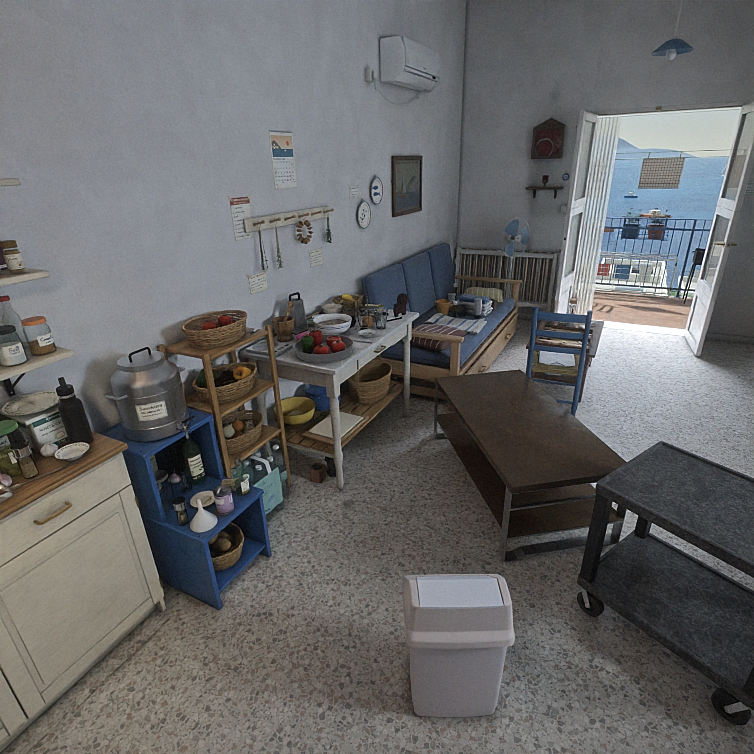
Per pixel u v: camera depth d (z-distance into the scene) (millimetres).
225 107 2334
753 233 4425
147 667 1844
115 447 1688
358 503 2698
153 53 1961
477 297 4474
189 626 2004
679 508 1648
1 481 1466
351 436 2881
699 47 4113
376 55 3459
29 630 1545
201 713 1683
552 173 4992
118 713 1691
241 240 2580
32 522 1491
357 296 3464
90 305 1906
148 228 2076
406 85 3832
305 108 2863
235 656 1875
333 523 2554
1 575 1438
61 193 1741
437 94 4516
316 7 2798
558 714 1646
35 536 1507
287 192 2847
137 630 1993
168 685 1777
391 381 3908
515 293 5032
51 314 1781
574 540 2350
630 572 1991
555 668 1795
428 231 4891
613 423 3424
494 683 1566
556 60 4609
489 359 4260
